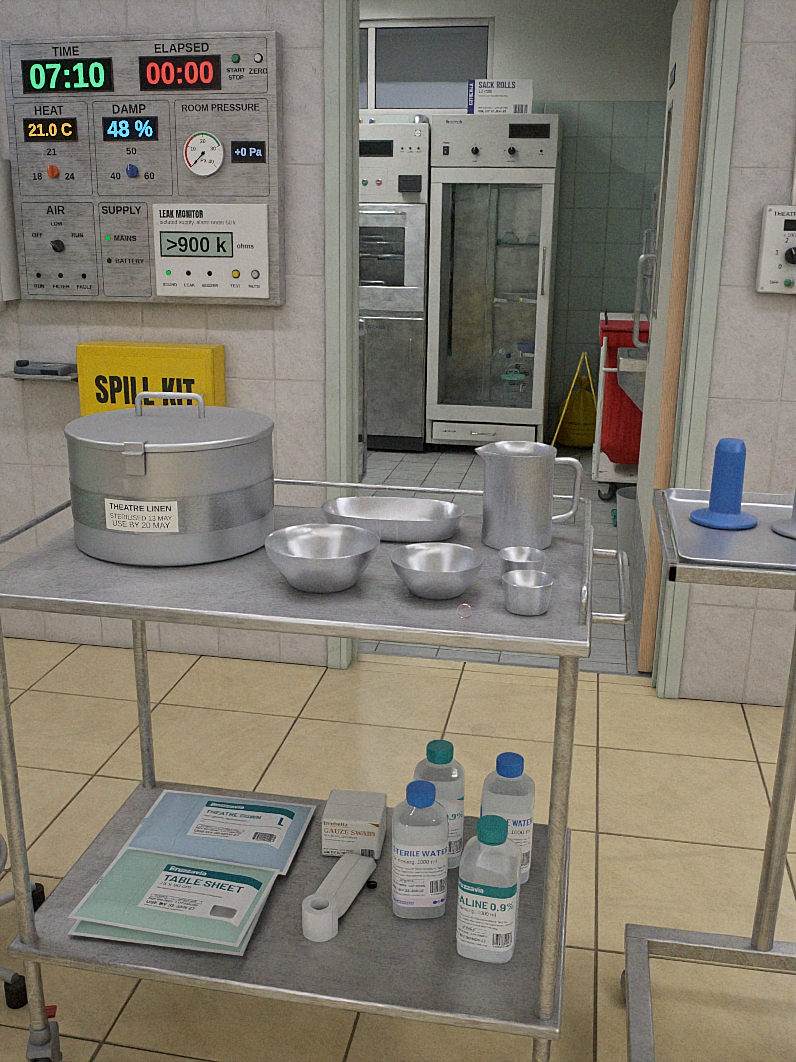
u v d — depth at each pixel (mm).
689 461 2906
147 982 1941
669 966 1997
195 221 2911
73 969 1970
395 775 2678
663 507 1521
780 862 1783
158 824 1855
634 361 3989
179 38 2788
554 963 1427
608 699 3111
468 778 2667
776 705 3076
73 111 2898
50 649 3418
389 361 6102
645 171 6169
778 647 3023
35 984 1616
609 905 2177
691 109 2799
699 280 2765
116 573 1490
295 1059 1766
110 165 2923
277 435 3124
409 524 1624
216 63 2787
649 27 5942
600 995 1921
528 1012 1469
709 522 1468
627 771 2708
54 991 1912
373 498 1750
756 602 2999
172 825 1852
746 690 3078
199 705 3044
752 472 2894
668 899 2197
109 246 2991
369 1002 1486
